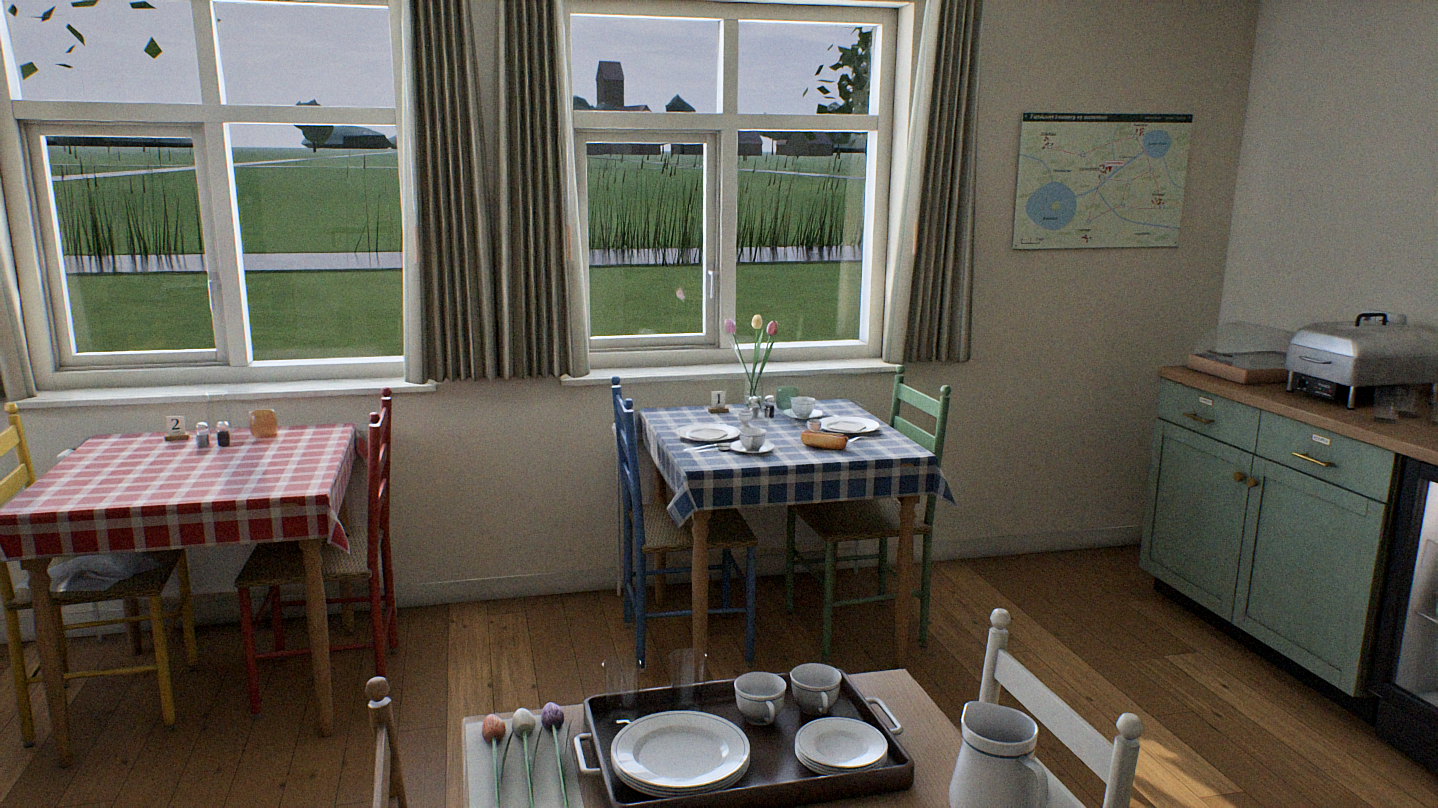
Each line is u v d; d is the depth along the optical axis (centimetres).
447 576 400.2
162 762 298.8
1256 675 352.1
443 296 370.4
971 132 391.6
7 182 350.8
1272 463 344.6
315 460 322.5
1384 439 301.7
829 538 347.2
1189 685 345.0
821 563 434.2
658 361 414.8
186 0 356.1
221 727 316.6
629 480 347.9
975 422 435.9
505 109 351.2
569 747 169.3
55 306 367.4
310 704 329.5
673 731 168.2
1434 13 348.1
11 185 351.2
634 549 401.5
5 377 340.7
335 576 314.4
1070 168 417.2
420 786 287.6
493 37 359.8
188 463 319.1
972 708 148.9
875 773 156.5
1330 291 393.2
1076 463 451.5
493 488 396.3
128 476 306.4
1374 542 307.9
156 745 307.2
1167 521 398.4
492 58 361.2
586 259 404.6
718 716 177.3
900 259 402.2
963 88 386.9
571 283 372.9
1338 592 322.2
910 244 398.6
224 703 330.1
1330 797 286.5
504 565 404.3
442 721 319.9
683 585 420.0
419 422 384.3
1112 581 427.3
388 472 347.7
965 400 432.5
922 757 167.3
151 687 339.8
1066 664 358.0
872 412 424.3
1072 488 453.9
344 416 377.8
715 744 165.0
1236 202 437.7
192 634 347.7
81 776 292.4
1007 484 446.2
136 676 346.8
